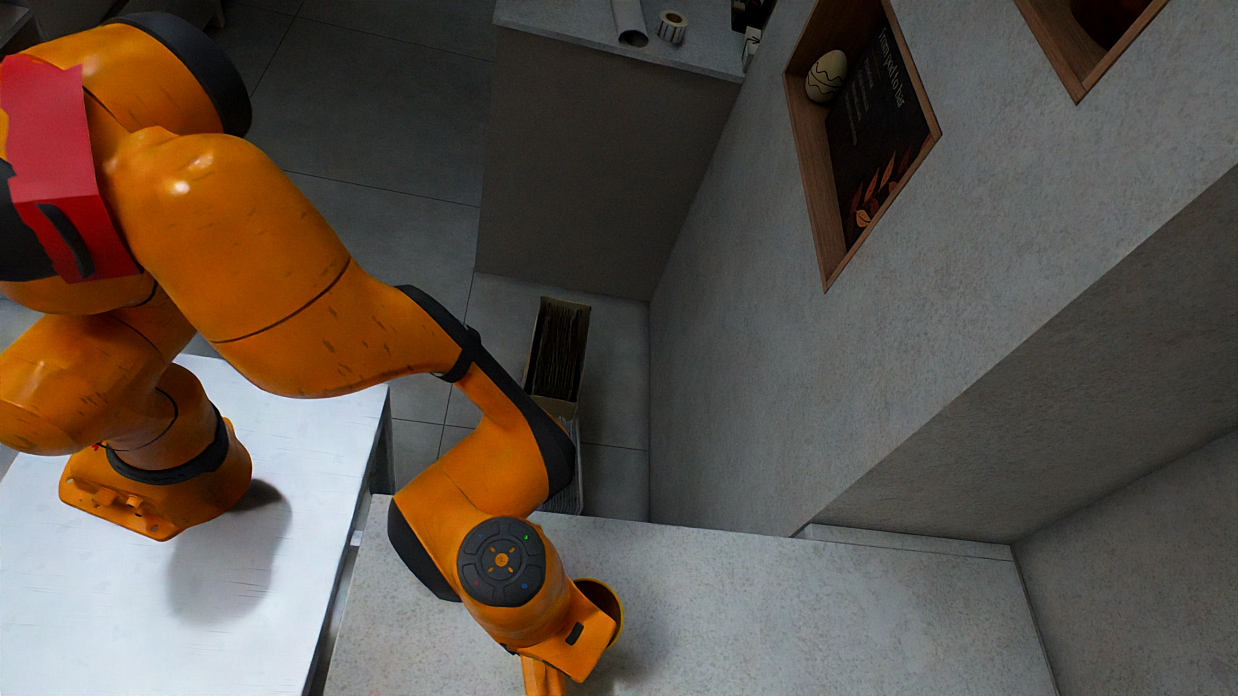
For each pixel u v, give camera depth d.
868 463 0.916
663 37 1.735
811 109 1.398
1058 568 1.031
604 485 2.019
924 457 0.881
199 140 0.420
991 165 0.767
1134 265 0.590
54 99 0.401
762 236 1.438
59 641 0.825
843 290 1.058
